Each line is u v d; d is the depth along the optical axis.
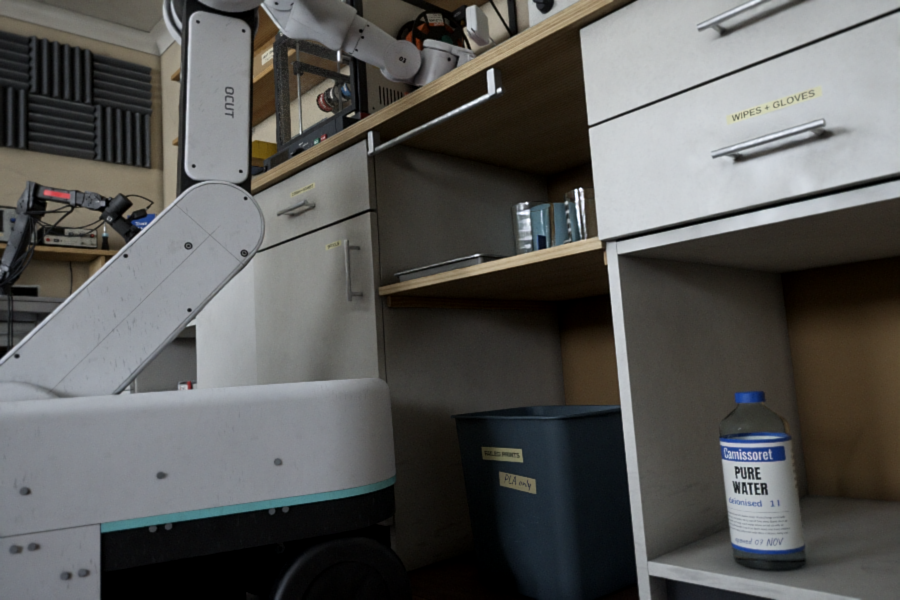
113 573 0.864
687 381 1.072
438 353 1.480
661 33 0.926
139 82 3.875
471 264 1.244
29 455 0.731
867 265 1.250
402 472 1.375
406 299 1.425
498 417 1.174
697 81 0.885
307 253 1.585
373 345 1.386
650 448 0.981
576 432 1.112
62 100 3.617
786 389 1.308
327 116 2.663
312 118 2.745
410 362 1.426
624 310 0.982
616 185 0.971
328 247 1.519
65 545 0.732
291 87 2.730
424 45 1.447
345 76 1.984
